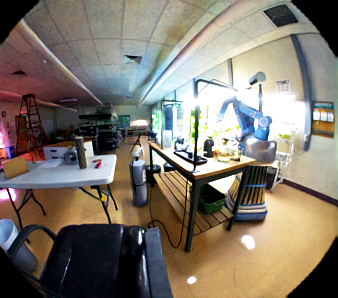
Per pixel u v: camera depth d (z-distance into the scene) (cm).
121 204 141.8
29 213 85.0
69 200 135.0
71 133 867.6
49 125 694.4
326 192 73.6
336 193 51.1
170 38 187.7
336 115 56.0
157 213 127.8
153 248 29.4
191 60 278.4
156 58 270.8
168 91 610.4
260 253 59.7
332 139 69.8
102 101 765.0
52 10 46.2
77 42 152.9
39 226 28.8
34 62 147.3
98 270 28.6
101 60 248.7
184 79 429.0
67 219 100.1
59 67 173.9
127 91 578.4
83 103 747.6
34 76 206.6
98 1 73.0
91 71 299.9
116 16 114.6
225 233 92.0
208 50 222.2
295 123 127.2
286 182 154.2
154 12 116.6
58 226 86.1
